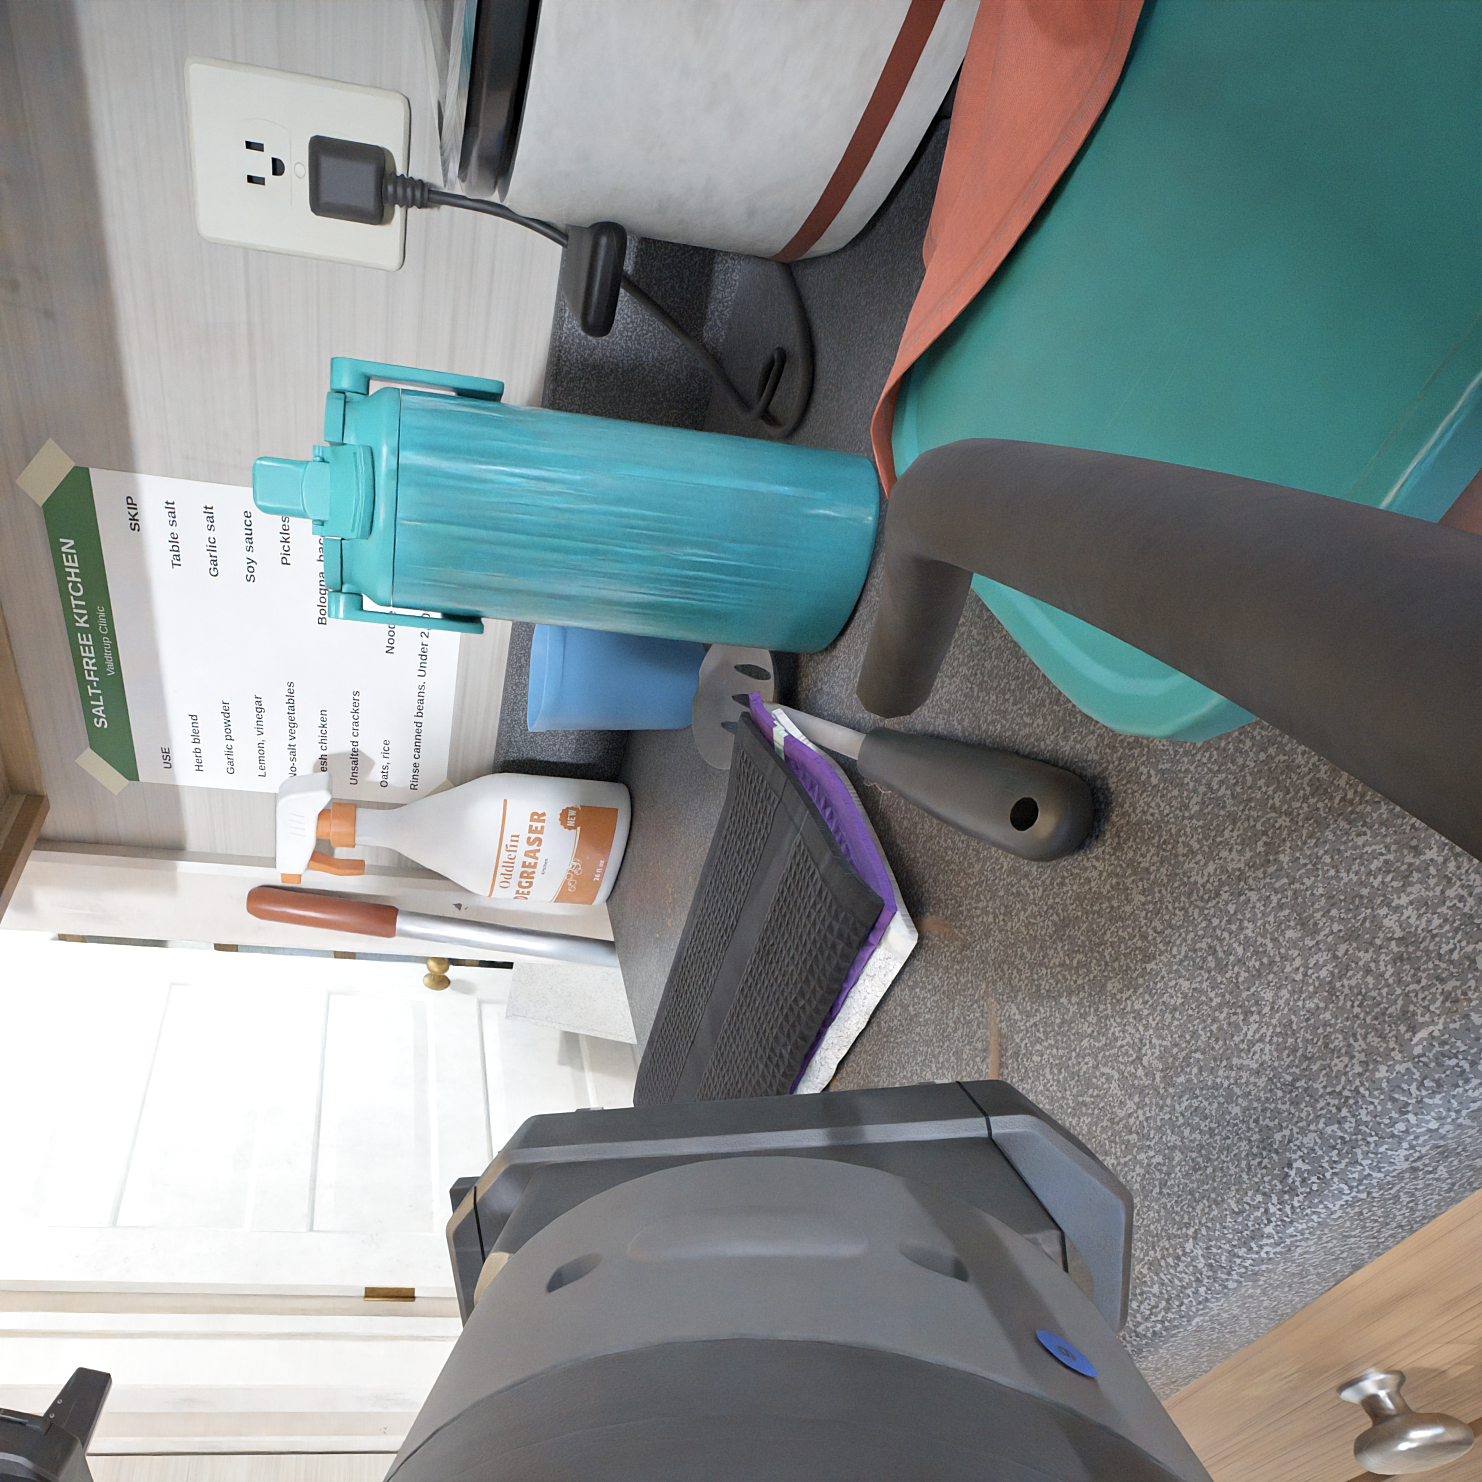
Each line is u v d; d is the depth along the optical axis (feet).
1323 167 0.470
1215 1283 0.743
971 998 1.036
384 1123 6.335
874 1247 0.297
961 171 1.005
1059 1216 0.529
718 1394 0.228
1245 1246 0.714
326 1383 5.223
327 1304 5.534
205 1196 5.769
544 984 6.485
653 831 2.229
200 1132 6.087
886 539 0.235
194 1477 5.361
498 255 1.812
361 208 1.688
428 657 2.361
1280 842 0.690
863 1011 1.225
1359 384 0.449
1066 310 0.645
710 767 1.866
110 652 2.308
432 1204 5.970
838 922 1.176
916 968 1.142
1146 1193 0.796
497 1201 0.607
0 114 1.638
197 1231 5.590
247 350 1.896
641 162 1.141
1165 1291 0.778
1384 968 0.616
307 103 1.638
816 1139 0.548
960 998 1.055
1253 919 0.709
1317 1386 1.018
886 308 1.266
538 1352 0.282
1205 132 0.539
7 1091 6.106
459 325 1.887
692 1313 0.266
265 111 1.642
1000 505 0.171
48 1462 1.544
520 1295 0.341
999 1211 0.435
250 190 1.711
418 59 1.619
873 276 1.303
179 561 2.168
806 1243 0.290
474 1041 6.954
